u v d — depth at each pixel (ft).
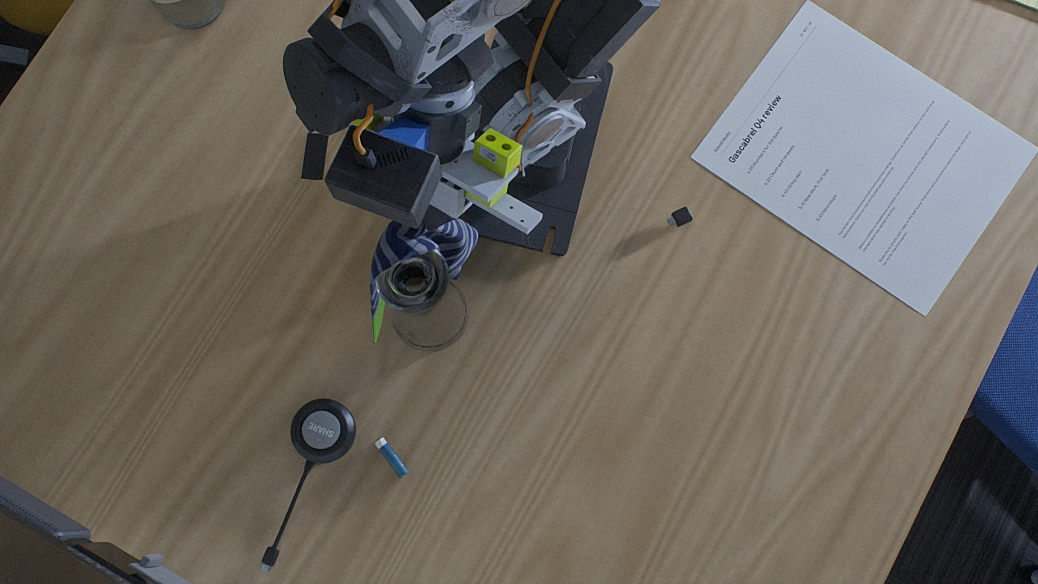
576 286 3.332
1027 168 3.395
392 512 3.196
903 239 3.350
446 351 3.295
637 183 3.399
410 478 3.216
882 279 3.324
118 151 3.441
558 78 2.735
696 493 3.197
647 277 3.336
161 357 3.301
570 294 3.327
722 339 3.293
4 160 3.439
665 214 3.377
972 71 3.464
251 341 3.308
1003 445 5.615
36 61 3.509
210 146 3.441
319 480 3.218
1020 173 3.389
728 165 3.406
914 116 3.432
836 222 3.363
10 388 3.286
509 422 3.247
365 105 2.154
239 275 3.352
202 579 3.162
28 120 3.466
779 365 3.274
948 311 3.303
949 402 3.245
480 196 2.468
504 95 2.820
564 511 3.191
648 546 3.167
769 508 3.186
